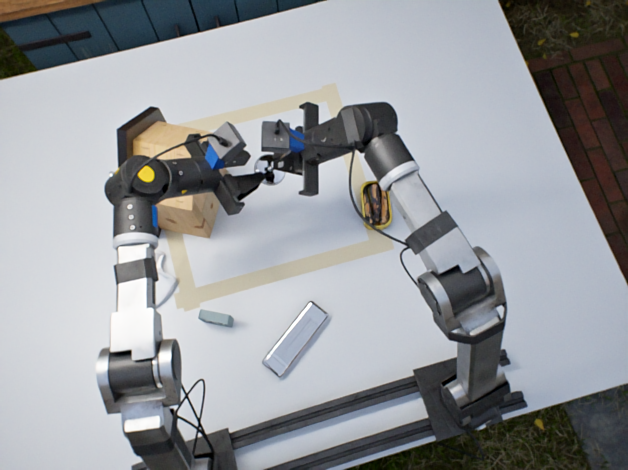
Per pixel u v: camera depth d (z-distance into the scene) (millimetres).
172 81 1286
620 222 1943
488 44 1305
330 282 1152
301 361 1109
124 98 1274
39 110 1267
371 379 1098
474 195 1203
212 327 1129
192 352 1116
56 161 1232
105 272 1163
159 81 1286
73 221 1194
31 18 1312
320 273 1158
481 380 841
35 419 1085
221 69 1294
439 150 1233
